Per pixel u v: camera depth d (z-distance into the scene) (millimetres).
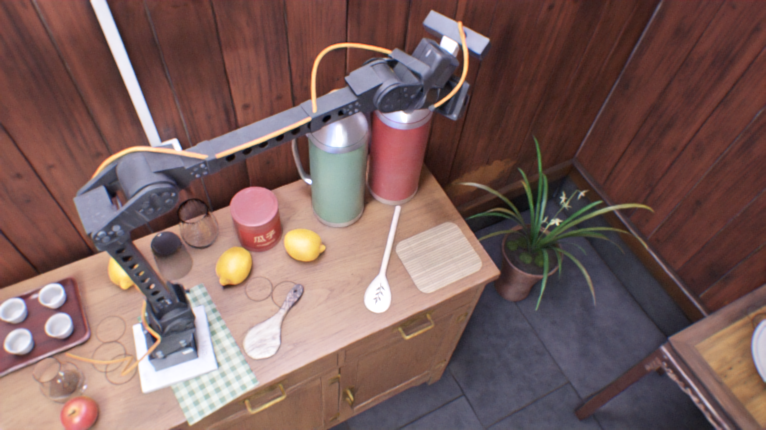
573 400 2110
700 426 2081
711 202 1841
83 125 1119
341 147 1201
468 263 1415
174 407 1198
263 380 1237
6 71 965
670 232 2043
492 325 2255
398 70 969
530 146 2096
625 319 2297
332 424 1886
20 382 1212
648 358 1592
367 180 1543
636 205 1876
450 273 1397
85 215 810
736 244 1815
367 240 1441
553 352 2207
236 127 1317
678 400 2129
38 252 1334
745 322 1522
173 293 1098
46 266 1384
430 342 1675
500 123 1868
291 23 1160
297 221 1461
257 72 1217
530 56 1647
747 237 1770
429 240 1446
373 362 1561
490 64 1585
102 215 810
